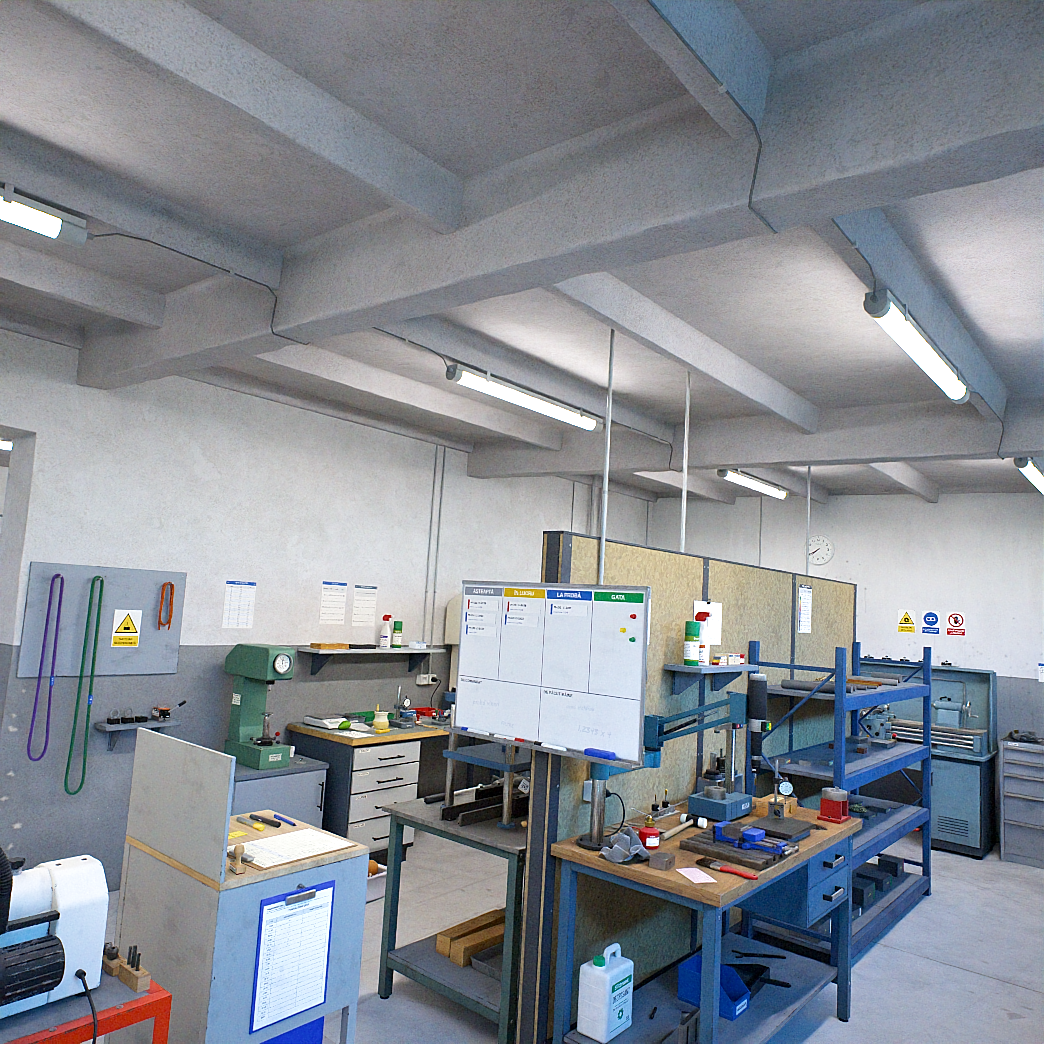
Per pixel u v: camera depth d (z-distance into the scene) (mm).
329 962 2149
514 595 3113
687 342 3520
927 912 4800
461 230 2412
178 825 2070
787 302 3132
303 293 2940
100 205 2551
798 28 1659
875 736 6557
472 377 3882
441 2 1669
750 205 1797
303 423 5419
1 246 3169
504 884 4863
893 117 1605
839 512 7611
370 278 2684
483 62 1848
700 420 5249
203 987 1911
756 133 1763
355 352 4329
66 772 4167
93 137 2323
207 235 2823
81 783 4223
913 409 4415
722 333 3549
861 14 1606
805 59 1732
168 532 4682
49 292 3321
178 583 4703
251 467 5109
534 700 2987
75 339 4262
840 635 5407
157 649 4598
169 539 4685
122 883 2227
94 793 4332
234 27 1799
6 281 3224
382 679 5896
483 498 6793
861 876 4860
